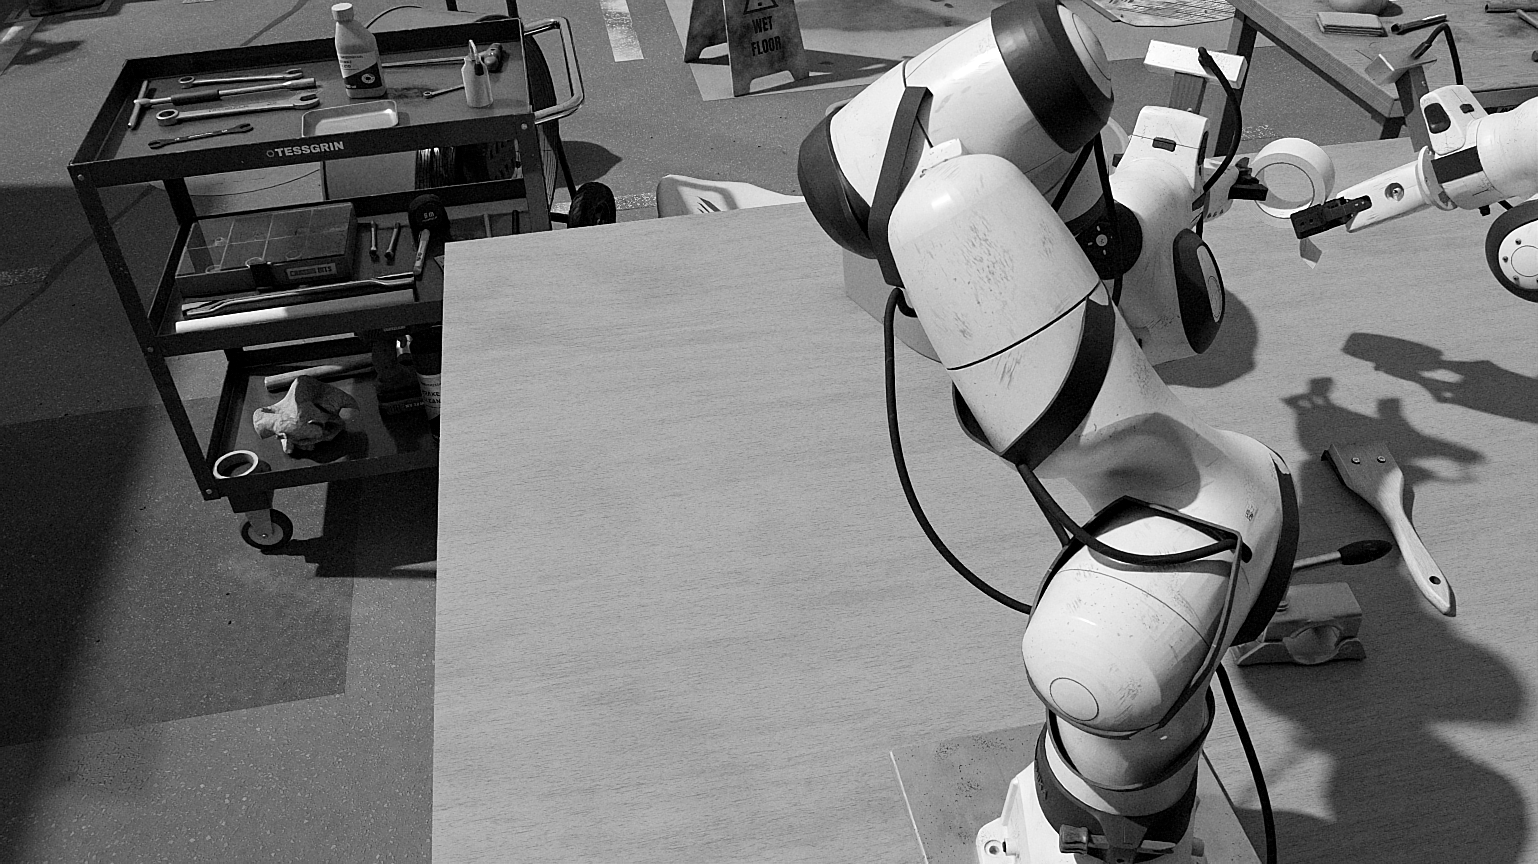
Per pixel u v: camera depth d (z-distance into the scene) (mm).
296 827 1907
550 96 2965
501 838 1037
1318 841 1018
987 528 1321
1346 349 1566
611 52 4312
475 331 1630
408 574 2336
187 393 2797
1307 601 1148
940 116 761
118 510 2489
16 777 1982
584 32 4465
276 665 2164
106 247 1878
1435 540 1293
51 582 2331
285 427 2245
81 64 4356
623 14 4595
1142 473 770
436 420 2285
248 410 2419
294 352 2536
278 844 1884
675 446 1438
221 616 2257
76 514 2481
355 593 2299
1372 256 1742
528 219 2351
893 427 808
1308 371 1531
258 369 2527
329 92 2064
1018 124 751
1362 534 1303
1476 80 2083
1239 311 1637
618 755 1101
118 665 2168
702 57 4257
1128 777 839
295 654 2184
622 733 1120
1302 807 1044
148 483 2553
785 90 4028
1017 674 1165
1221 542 728
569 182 3133
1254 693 1141
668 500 1365
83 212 3485
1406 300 1652
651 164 3636
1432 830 1023
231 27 4597
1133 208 1027
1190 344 1074
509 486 1388
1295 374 1526
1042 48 732
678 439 1447
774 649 1195
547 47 4360
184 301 2149
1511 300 1649
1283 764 1079
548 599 1251
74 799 1949
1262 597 774
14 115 4027
